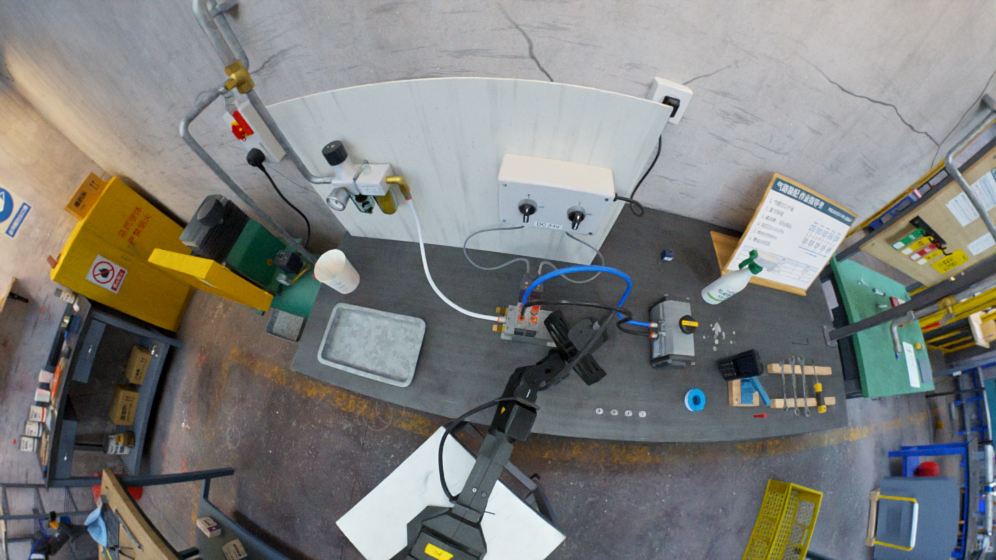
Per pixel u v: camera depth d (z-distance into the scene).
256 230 0.885
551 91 0.285
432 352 0.579
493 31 0.393
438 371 0.561
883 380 0.379
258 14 0.311
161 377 1.257
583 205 0.385
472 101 0.317
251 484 1.015
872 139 0.246
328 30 0.384
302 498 1.016
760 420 0.459
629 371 0.544
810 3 0.139
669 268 0.650
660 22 0.303
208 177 0.891
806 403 0.433
